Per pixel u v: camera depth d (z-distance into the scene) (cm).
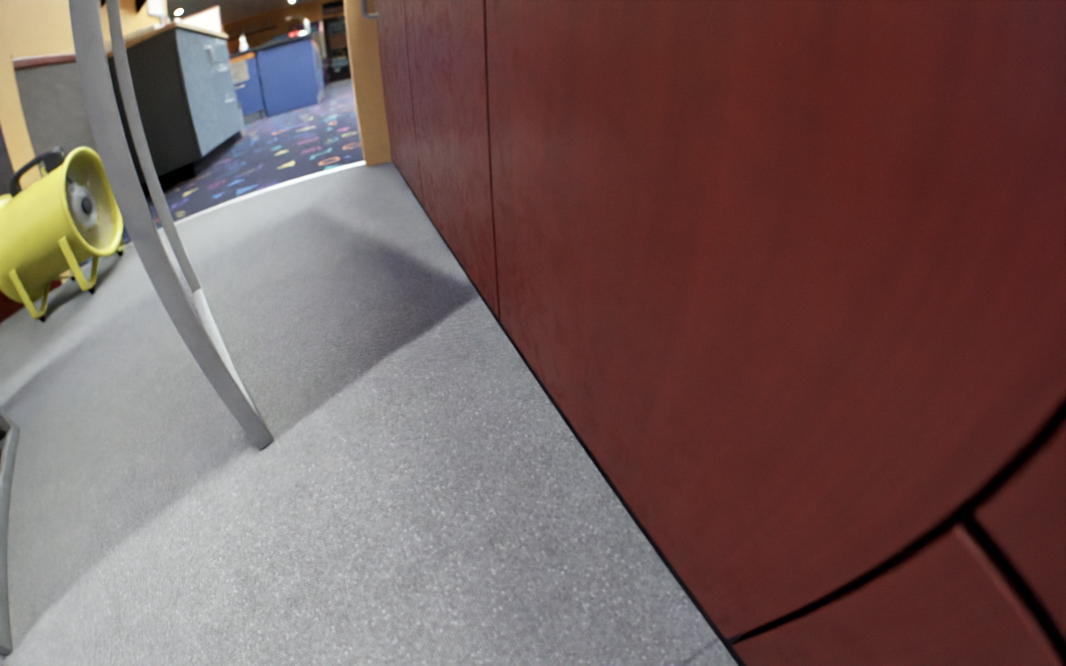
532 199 29.5
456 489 36.3
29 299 51.2
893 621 8.9
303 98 366.9
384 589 28.1
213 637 21.2
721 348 16.4
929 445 8.0
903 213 7.6
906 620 8.3
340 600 26.8
